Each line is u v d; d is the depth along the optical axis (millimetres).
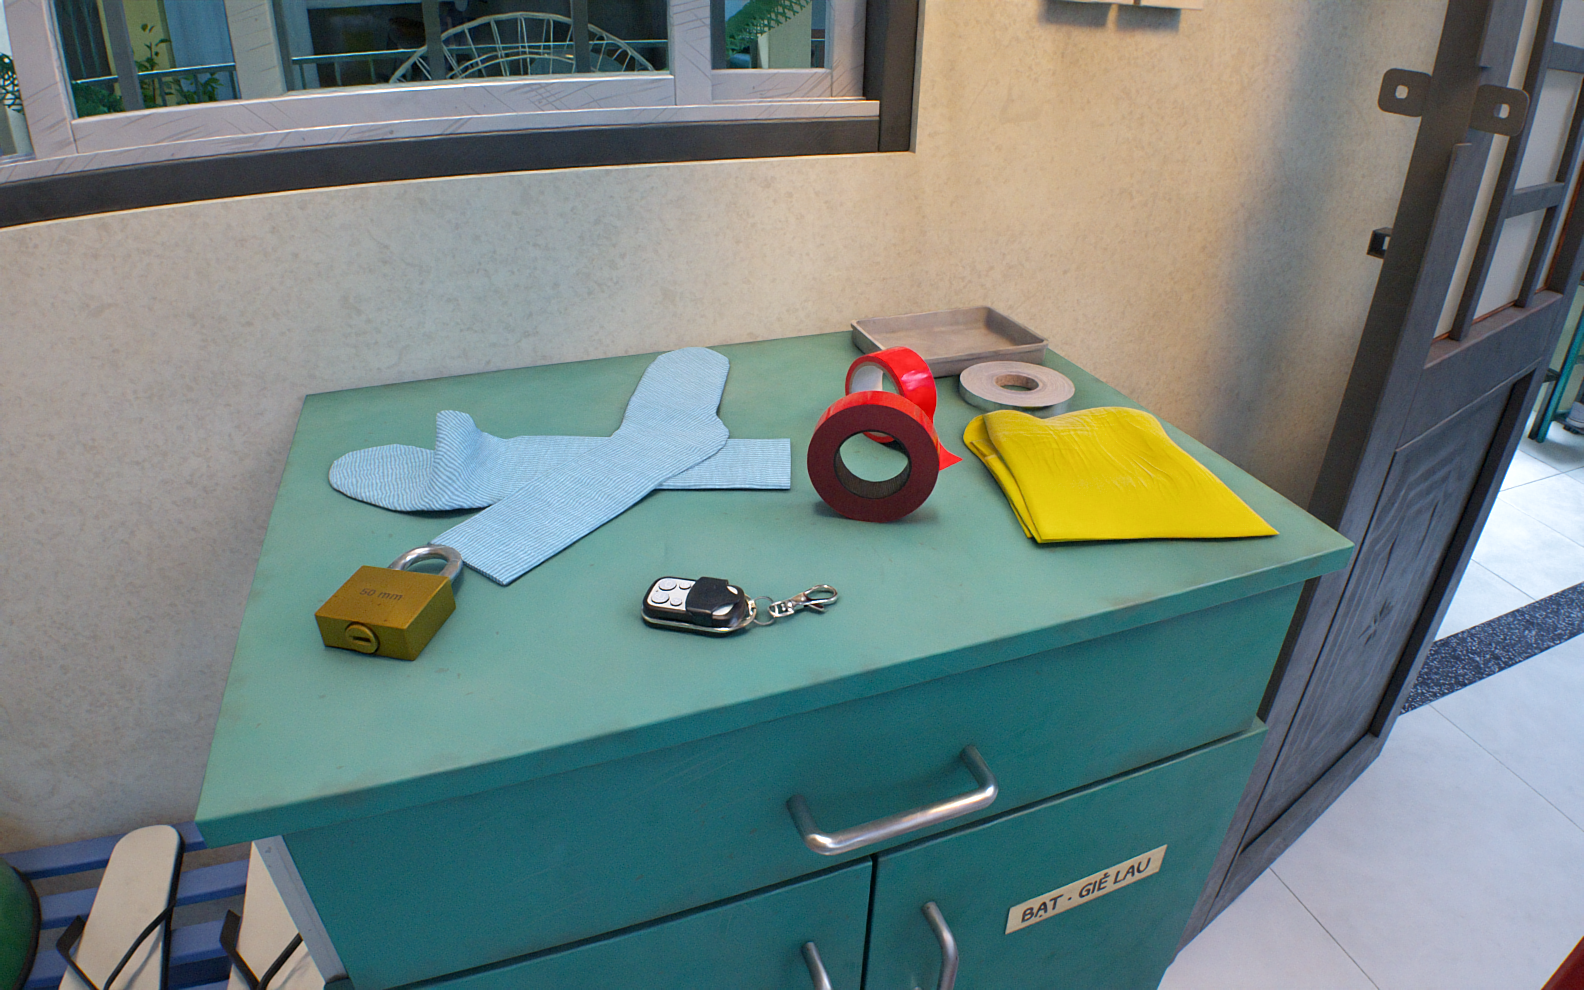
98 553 668
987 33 730
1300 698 1004
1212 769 588
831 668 413
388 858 373
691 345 770
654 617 433
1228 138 866
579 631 433
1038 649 450
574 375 707
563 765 375
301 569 471
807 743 431
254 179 601
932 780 480
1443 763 1527
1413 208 706
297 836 351
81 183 558
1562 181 918
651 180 693
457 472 525
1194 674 524
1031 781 515
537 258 690
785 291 777
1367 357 774
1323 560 508
